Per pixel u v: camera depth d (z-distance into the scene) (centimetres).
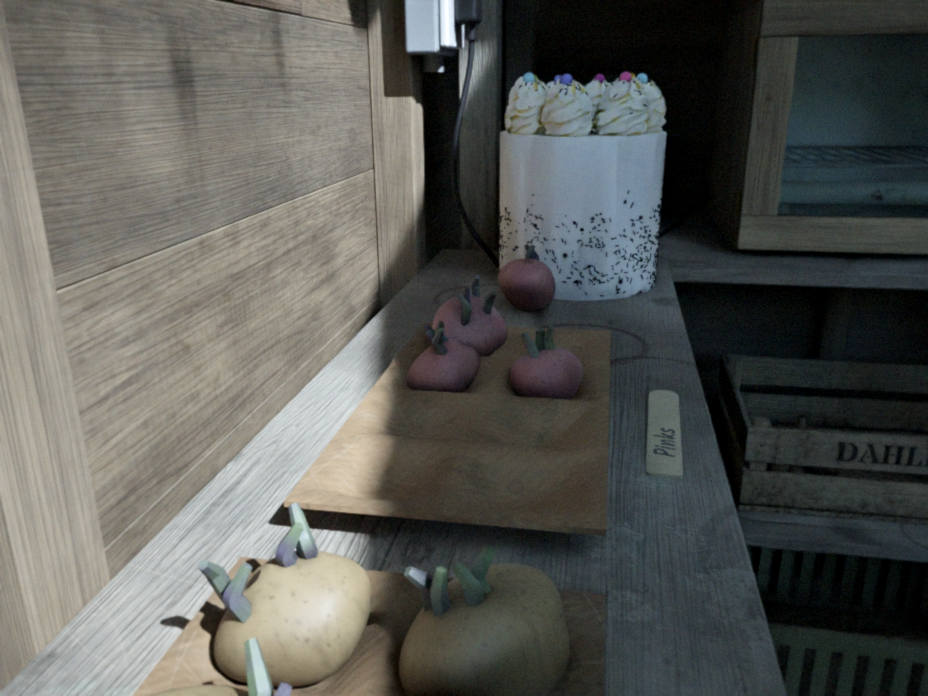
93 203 38.0
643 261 74.6
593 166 69.5
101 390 39.3
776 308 144.9
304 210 64.4
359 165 77.8
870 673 114.3
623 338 63.1
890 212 111.4
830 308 138.8
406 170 81.7
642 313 69.6
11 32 32.4
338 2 69.8
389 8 76.8
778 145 93.5
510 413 45.9
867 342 143.9
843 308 138.4
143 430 43.1
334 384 54.3
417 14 74.1
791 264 95.5
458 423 44.8
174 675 25.2
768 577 145.0
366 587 26.8
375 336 64.3
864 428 135.1
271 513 38.2
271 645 24.7
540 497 38.4
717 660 28.3
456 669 22.9
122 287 40.6
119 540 41.5
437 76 109.9
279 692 20.2
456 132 80.3
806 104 119.2
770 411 134.2
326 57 67.5
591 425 43.0
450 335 54.4
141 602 31.9
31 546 28.6
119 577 33.5
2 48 26.1
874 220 94.2
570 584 32.7
